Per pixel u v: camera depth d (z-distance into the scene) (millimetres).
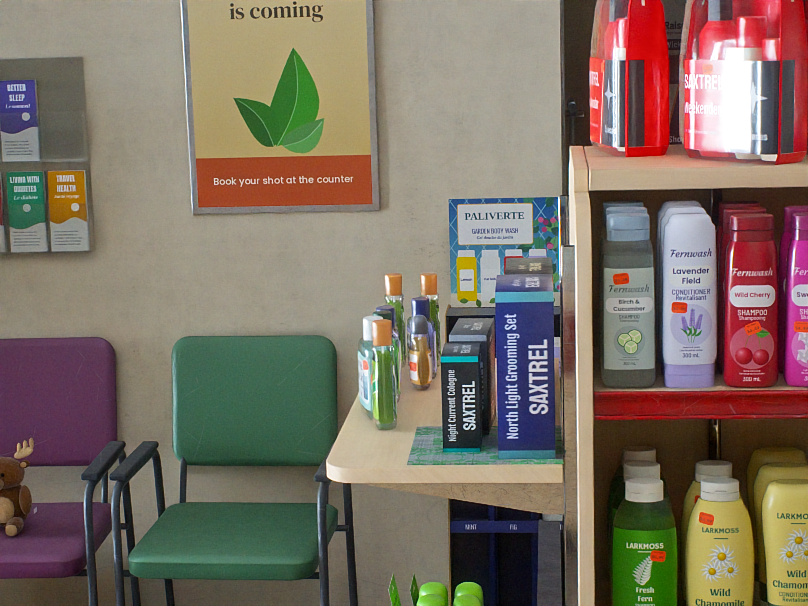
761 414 1942
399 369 2304
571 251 1964
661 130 2173
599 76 2226
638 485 2001
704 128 2094
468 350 2053
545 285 2004
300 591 4376
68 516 4102
